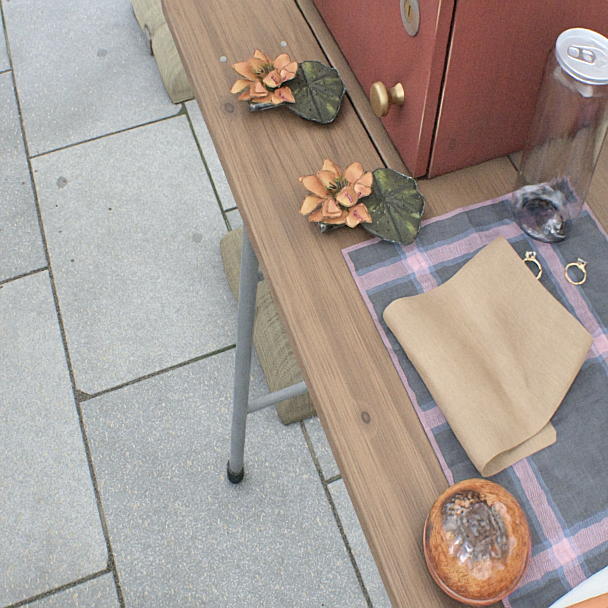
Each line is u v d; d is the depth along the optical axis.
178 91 2.009
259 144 0.790
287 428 1.541
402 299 0.671
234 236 1.688
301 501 1.461
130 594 1.348
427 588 0.558
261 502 1.455
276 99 0.798
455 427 0.611
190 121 1.992
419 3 0.680
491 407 0.619
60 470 1.465
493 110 0.752
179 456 1.496
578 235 0.748
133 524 1.417
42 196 1.830
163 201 1.840
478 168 0.790
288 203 0.750
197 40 0.875
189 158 1.919
